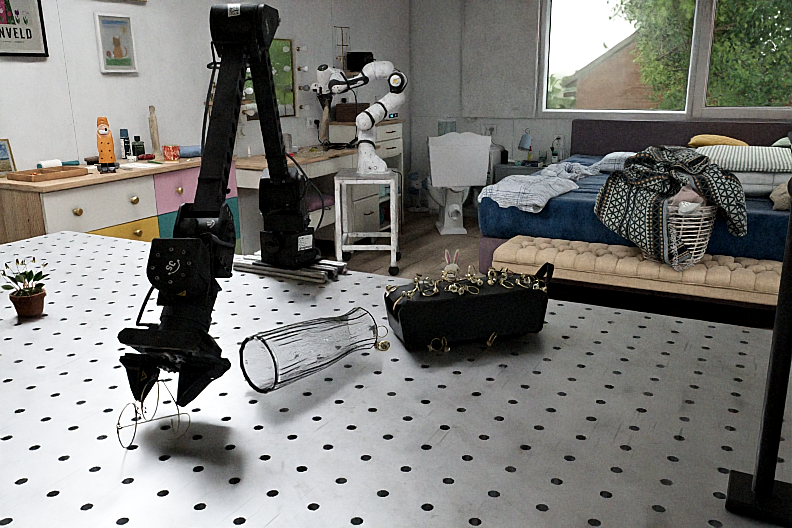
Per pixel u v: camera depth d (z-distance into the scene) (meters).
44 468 0.776
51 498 0.722
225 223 0.935
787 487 0.705
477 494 0.718
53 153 3.437
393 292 1.136
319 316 1.242
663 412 0.884
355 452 0.799
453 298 1.090
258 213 4.877
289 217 1.454
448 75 6.464
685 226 3.264
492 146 6.425
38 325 1.215
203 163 0.993
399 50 6.399
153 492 0.729
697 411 0.886
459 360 1.047
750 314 3.828
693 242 3.320
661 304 3.800
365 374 1.003
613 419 0.868
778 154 4.295
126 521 0.690
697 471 0.755
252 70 1.259
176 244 0.850
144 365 0.866
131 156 3.641
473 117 6.409
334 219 4.962
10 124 3.230
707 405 0.901
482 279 1.159
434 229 5.942
